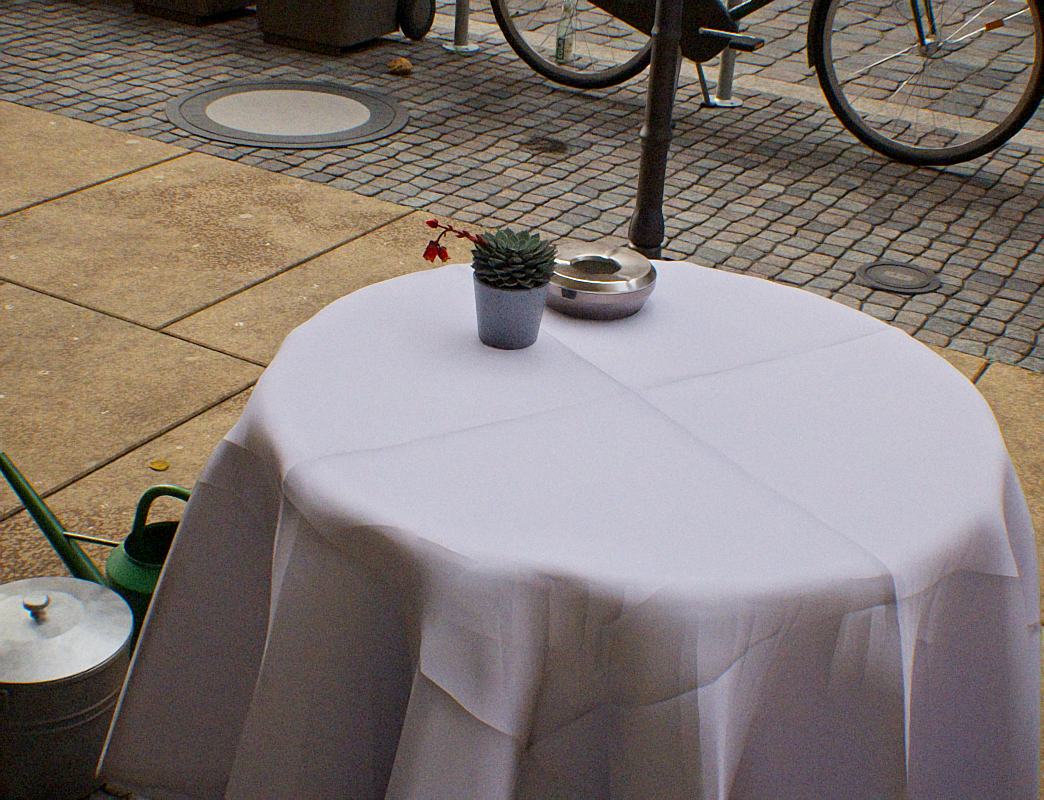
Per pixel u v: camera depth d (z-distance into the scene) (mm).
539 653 1063
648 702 1040
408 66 5040
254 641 1339
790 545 1090
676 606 1027
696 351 1390
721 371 1355
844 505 1149
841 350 1412
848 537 1104
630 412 1271
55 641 1804
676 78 4691
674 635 1028
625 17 4744
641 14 4714
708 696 1026
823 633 1073
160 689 1358
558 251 1485
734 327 1445
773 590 1040
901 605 1077
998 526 1159
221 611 1332
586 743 1124
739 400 1305
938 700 1224
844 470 1203
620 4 4737
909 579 1082
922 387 1347
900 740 1087
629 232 3255
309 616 1137
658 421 1259
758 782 1162
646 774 1054
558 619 1049
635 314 1458
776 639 1067
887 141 4516
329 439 1190
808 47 4548
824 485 1178
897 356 1403
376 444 1192
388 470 1155
